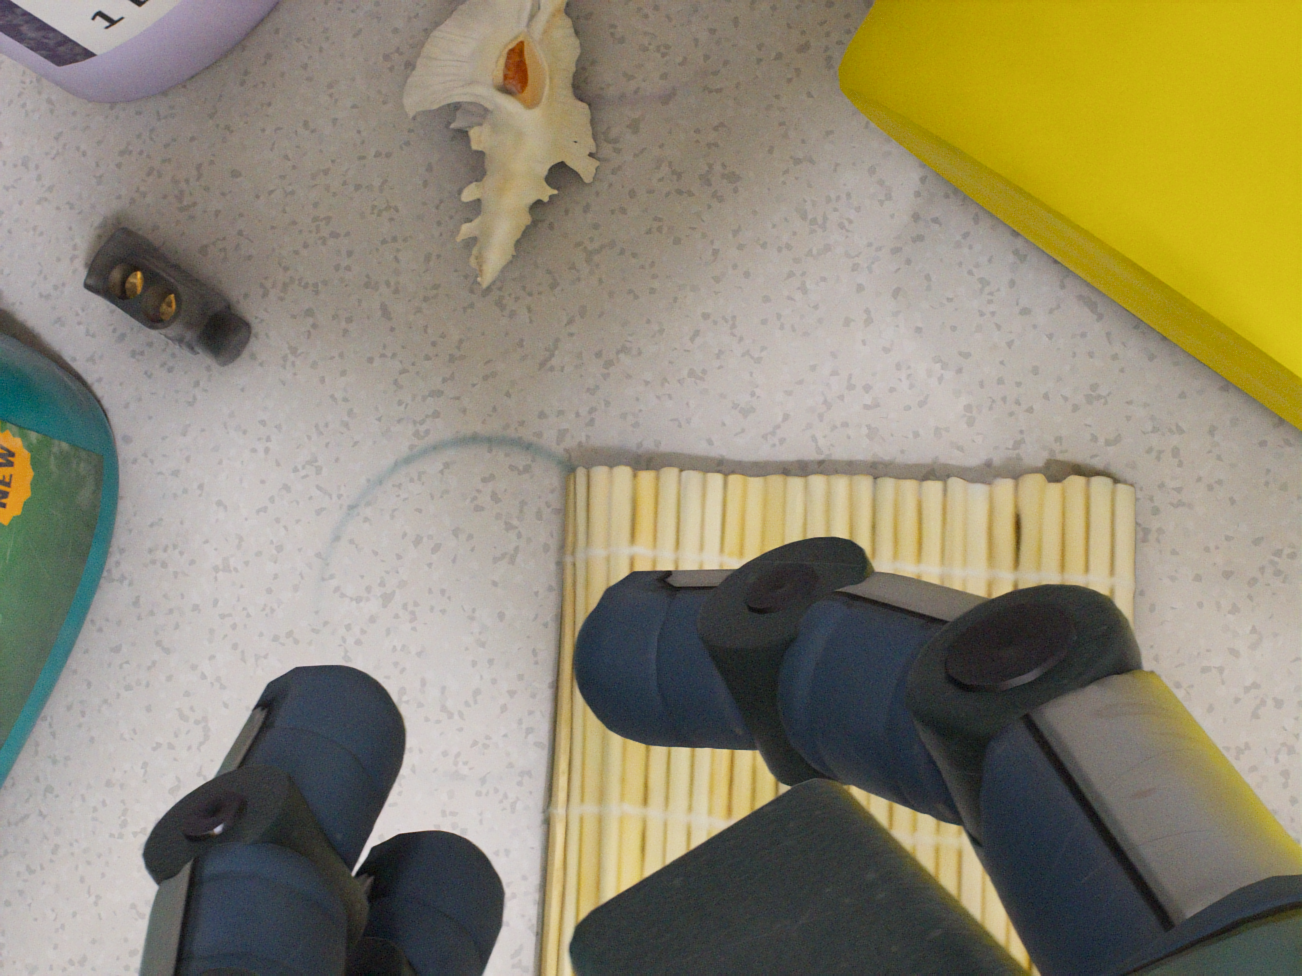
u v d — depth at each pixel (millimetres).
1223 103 297
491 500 486
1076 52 309
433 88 481
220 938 163
